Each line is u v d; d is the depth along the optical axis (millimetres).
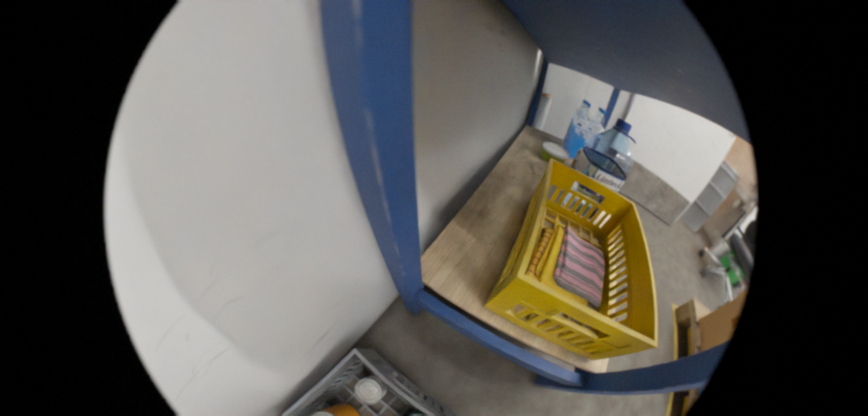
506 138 926
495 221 491
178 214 55
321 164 170
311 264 210
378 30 66
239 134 86
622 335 131
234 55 52
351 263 287
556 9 108
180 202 56
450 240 446
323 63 115
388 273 429
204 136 61
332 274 255
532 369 265
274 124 109
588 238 442
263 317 155
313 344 269
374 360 341
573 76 862
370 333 474
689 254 527
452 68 268
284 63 88
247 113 85
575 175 403
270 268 154
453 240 446
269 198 132
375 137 107
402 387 299
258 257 137
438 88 269
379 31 67
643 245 226
